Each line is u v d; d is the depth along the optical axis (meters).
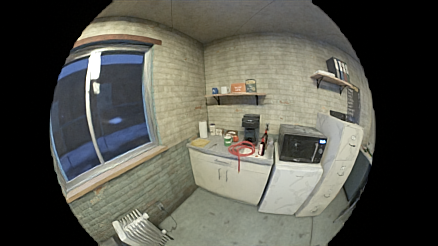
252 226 0.792
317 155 0.581
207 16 0.620
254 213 0.984
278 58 0.892
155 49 0.694
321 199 0.462
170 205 1.037
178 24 0.699
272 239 0.509
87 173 0.304
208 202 1.276
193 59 1.195
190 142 1.309
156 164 0.903
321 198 0.464
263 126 1.277
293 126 0.868
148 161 0.823
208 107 1.621
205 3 0.397
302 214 0.614
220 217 1.007
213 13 0.569
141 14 0.304
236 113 1.424
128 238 0.218
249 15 0.545
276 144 1.153
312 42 0.483
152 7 0.276
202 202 1.278
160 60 0.785
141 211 0.656
